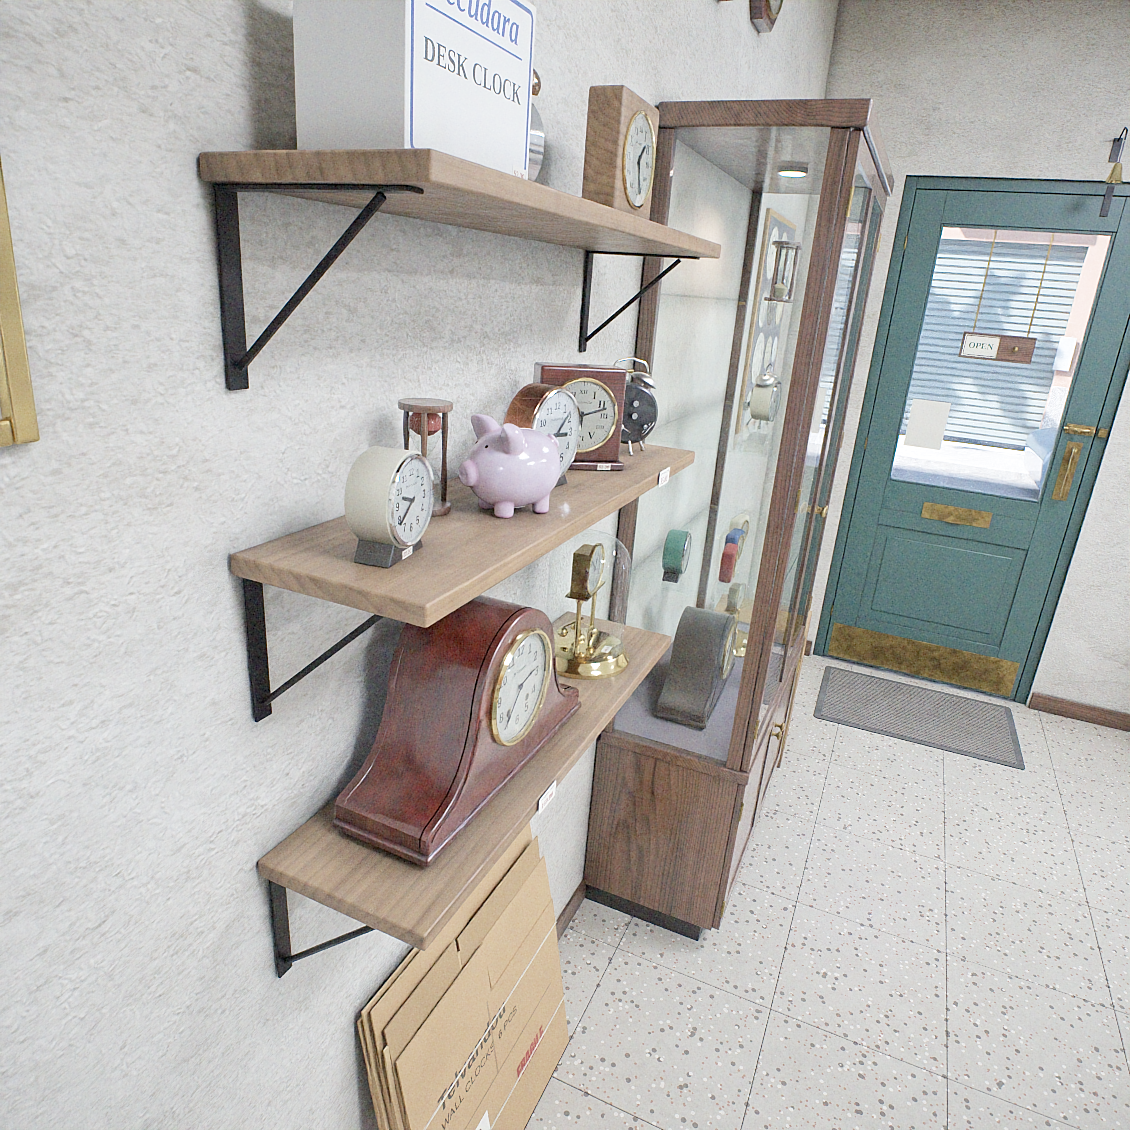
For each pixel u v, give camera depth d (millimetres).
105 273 560
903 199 3053
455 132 633
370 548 720
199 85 596
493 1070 1407
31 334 522
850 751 2961
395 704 932
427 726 913
